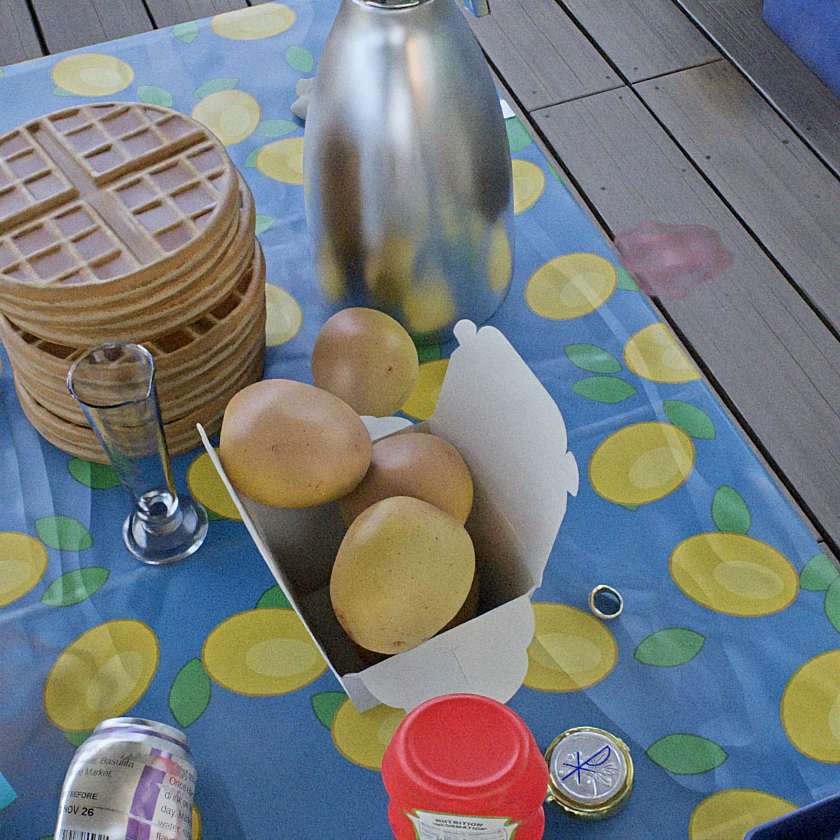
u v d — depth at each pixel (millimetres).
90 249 736
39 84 1146
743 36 2408
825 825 678
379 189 825
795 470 1765
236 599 800
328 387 845
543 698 750
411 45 774
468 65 802
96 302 721
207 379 822
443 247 859
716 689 750
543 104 2297
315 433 672
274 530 759
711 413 881
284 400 681
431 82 787
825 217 2086
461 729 575
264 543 709
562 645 772
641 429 875
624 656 766
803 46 2326
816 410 1830
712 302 1972
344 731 741
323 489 677
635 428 876
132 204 760
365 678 661
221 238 755
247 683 763
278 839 702
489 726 575
